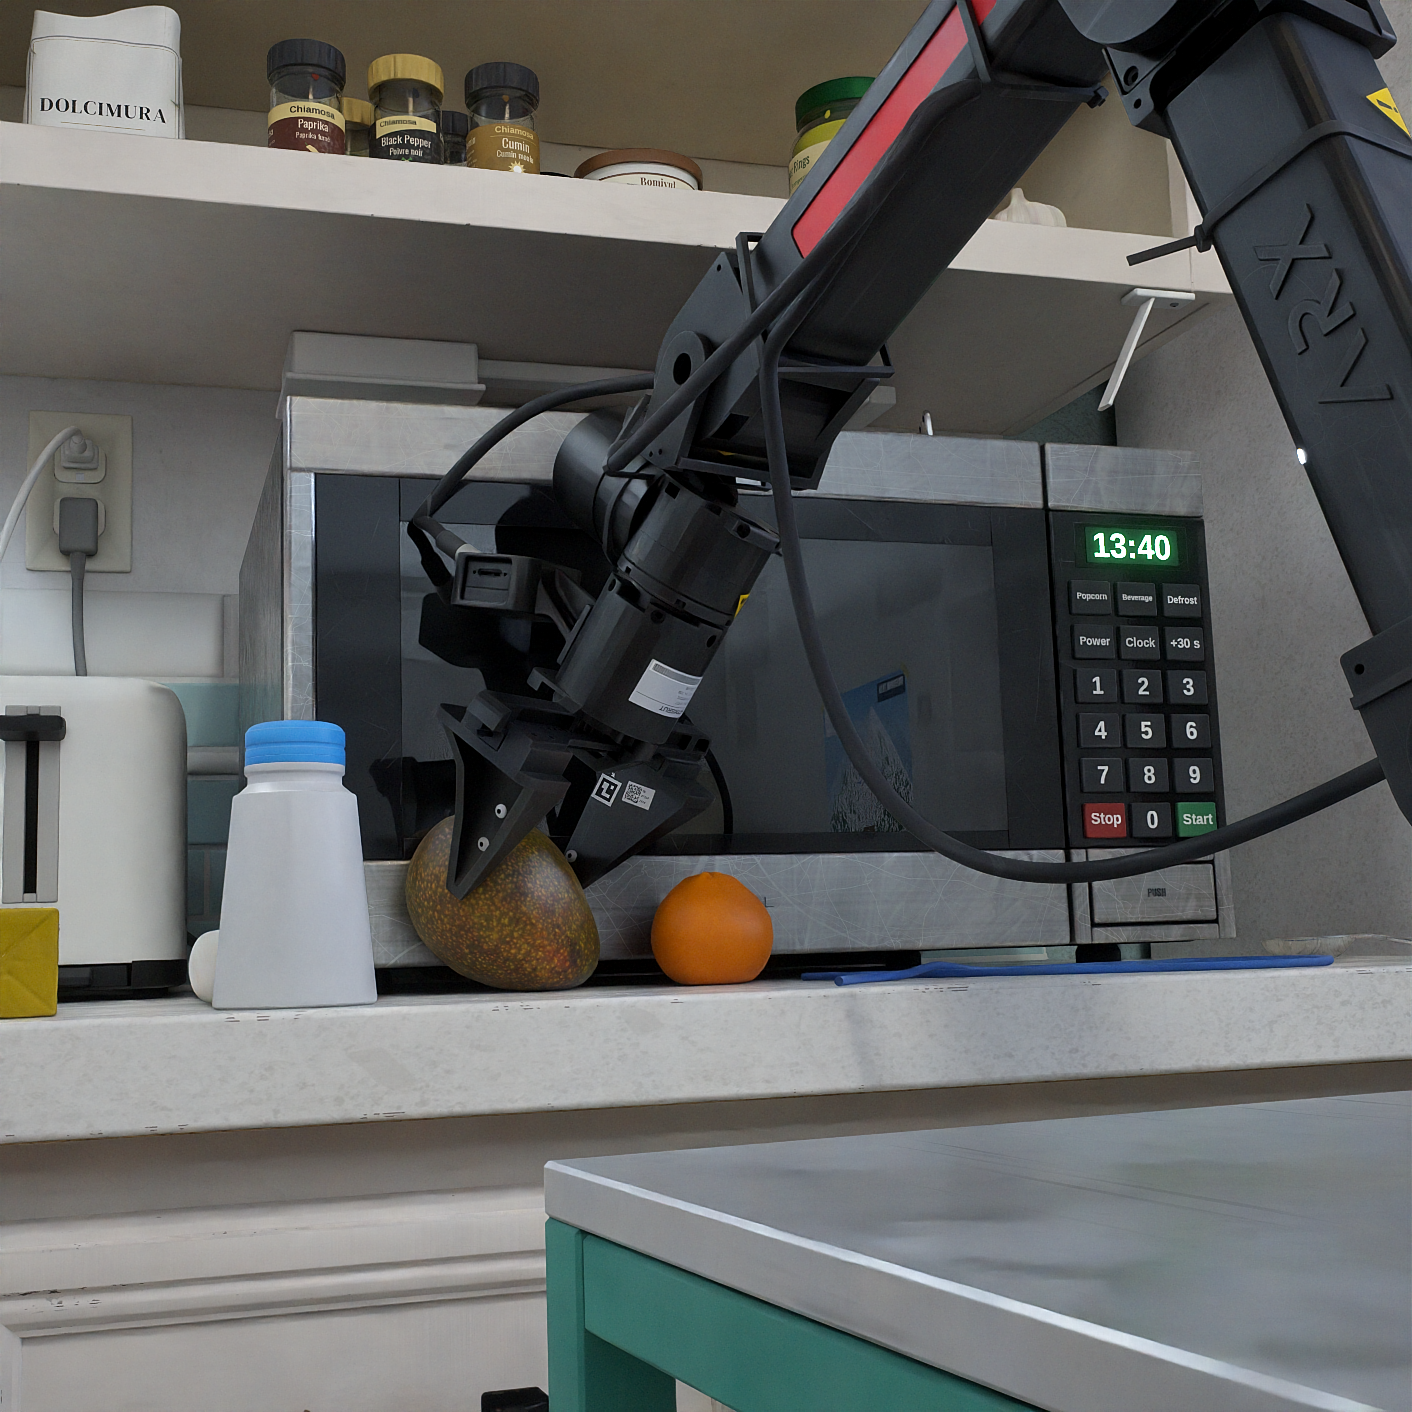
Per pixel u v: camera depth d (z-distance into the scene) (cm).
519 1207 66.2
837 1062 67.9
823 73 128.4
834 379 71.2
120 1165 63.9
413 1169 66.9
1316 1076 79.0
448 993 84.1
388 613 85.3
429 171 100.6
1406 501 46.7
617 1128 69.4
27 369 123.0
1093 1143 51.7
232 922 66.3
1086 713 95.9
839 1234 36.9
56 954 65.0
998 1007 70.2
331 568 84.8
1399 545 46.7
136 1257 61.8
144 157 95.9
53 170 94.4
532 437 88.7
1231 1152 48.5
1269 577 126.1
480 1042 64.0
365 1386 64.1
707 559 74.3
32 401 124.4
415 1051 63.3
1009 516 96.5
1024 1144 52.0
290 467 84.8
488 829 76.0
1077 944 97.8
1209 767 97.8
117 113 105.7
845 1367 34.9
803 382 70.8
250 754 67.9
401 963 83.1
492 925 77.5
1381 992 75.5
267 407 129.2
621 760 77.5
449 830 79.1
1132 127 126.8
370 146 106.9
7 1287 60.4
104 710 95.9
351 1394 64.0
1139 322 114.2
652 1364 44.3
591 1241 48.6
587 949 80.1
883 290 68.3
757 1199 42.5
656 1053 65.9
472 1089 63.7
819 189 67.4
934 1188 43.3
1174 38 53.5
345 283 109.4
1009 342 124.2
